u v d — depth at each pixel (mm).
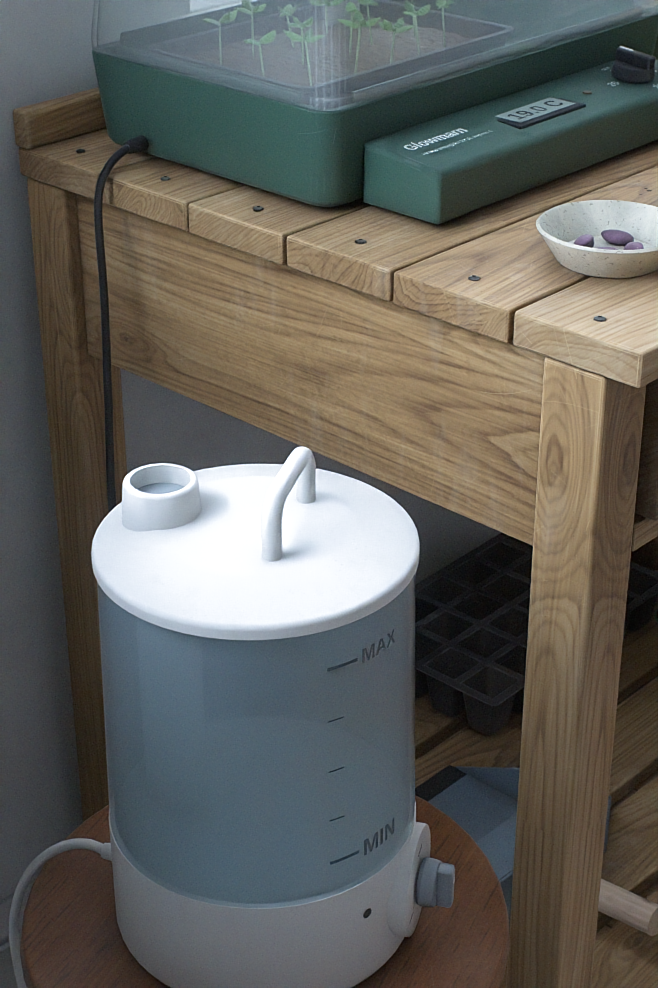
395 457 1137
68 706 1563
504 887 1379
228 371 1225
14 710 1514
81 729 1523
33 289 1375
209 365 1238
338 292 1120
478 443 1081
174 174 1228
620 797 1579
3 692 1497
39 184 1286
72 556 1434
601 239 1096
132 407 1498
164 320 1256
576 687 1082
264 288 1168
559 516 1041
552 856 1152
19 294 1367
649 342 968
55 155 1267
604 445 1003
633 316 1000
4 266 1347
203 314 1223
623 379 970
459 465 1099
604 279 1050
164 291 1244
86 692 1495
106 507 1408
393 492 1817
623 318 998
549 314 1003
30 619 1492
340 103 1173
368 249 1097
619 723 1654
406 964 967
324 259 1102
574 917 1180
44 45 1306
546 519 1049
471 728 1648
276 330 1175
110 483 1241
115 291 1284
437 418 1098
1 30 1274
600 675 1092
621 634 1095
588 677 1081
